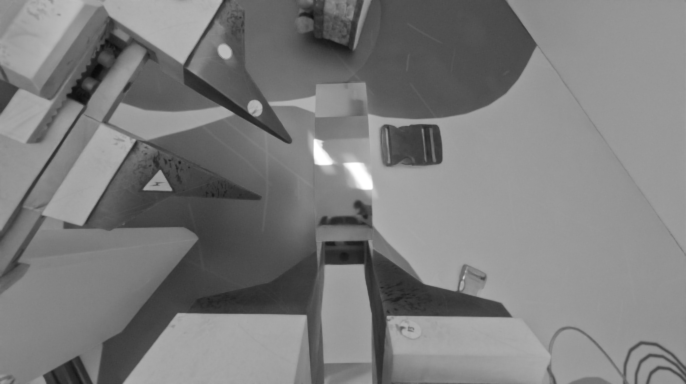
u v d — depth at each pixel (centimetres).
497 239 34.0
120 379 27.6
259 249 30.8
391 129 33.3
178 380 5.4
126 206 10.1
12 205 9.0
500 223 34.3
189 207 30.7
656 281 35.3
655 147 33.1
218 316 7.0
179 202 30.7
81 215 9.2
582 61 35.1
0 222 8.9
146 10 9.3
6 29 7.0
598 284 34.5
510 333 6.4
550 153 36.5
